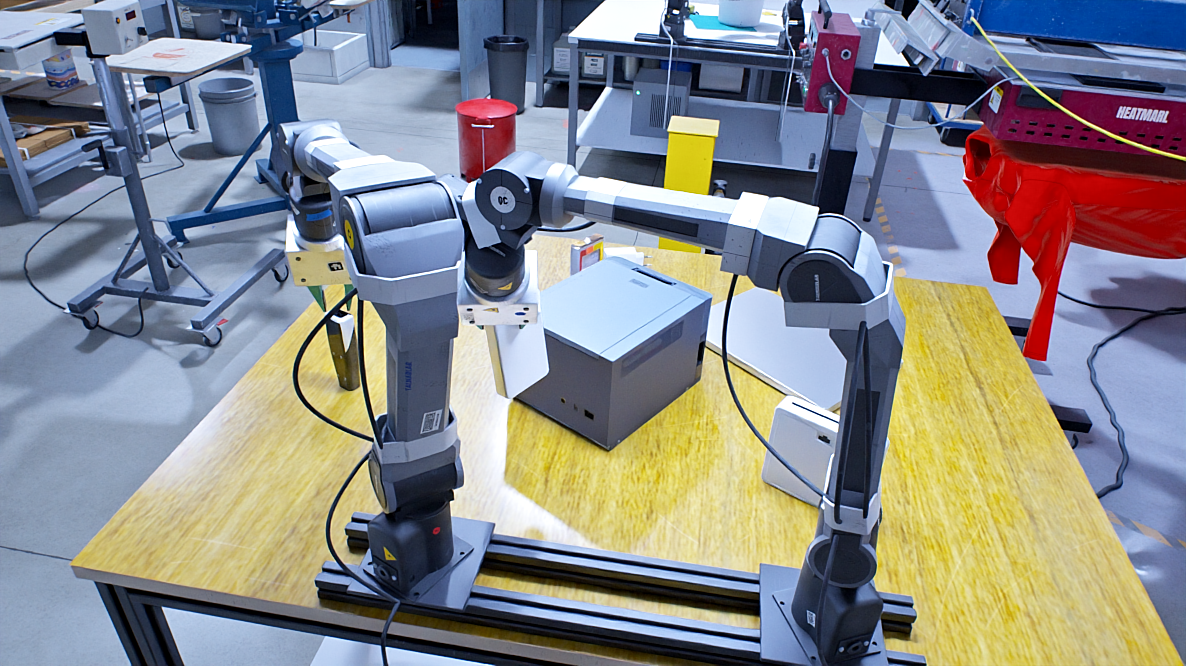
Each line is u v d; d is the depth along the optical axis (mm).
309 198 881
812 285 610
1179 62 2360
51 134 3887
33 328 2888
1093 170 2222
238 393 1165
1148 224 2284
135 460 2333
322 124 828
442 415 734
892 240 3936
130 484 2249
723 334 756
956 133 5517
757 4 4205
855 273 595
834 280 602
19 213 3689
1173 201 2210
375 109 5275
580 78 5434
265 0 3250
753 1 4182
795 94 6141
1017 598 917
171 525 943
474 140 4067
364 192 662
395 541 793
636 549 952
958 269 3702
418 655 1576
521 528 971
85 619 1866
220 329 2853
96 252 3404
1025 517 1031
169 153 4425
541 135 4996
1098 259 3883
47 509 2151
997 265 2862
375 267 606
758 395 1229
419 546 820
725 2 4222
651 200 652
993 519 1025
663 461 1089
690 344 1174
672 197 658
